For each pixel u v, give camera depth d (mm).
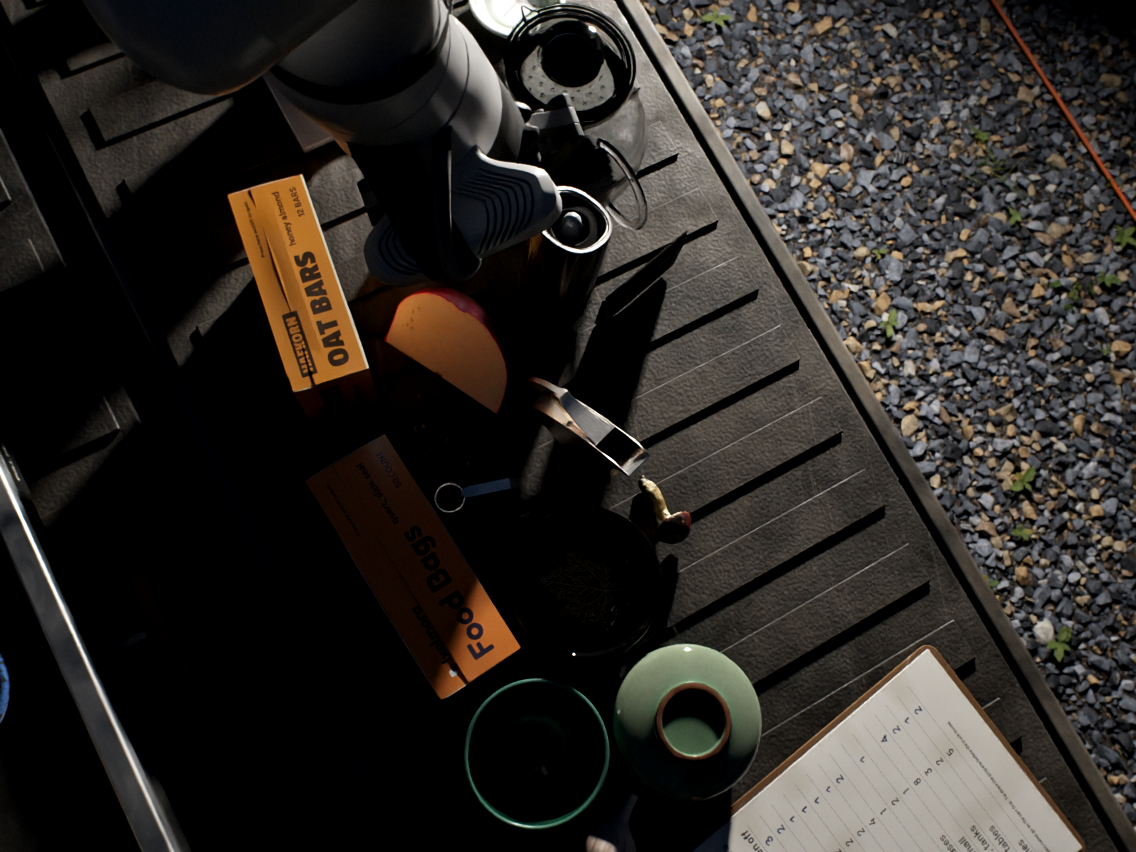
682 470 937
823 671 914
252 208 797
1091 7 2122
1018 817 896
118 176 940
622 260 976
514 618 892
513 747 856
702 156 1015
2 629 754
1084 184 2026
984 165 2004
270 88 963
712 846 860
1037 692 934
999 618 945
